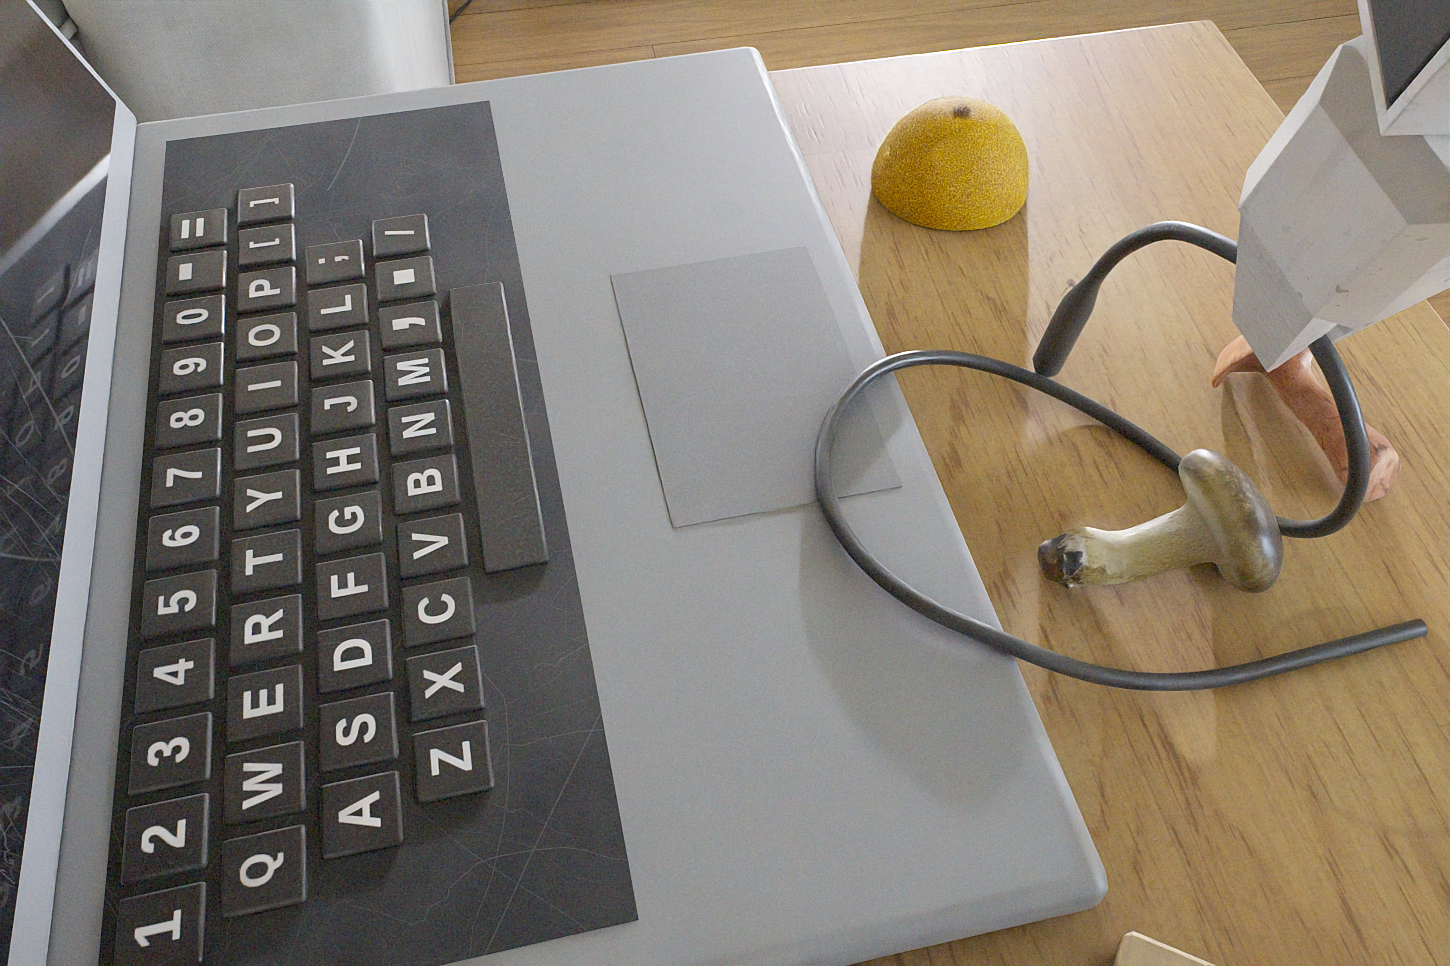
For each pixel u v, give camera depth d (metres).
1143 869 0.291
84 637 0.312
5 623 0.286
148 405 0.359
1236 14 1.861
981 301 0.408
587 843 0.278
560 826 0.281
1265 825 0.298
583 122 0.441
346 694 0.301
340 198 0.415
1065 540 0.328
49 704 0.291
